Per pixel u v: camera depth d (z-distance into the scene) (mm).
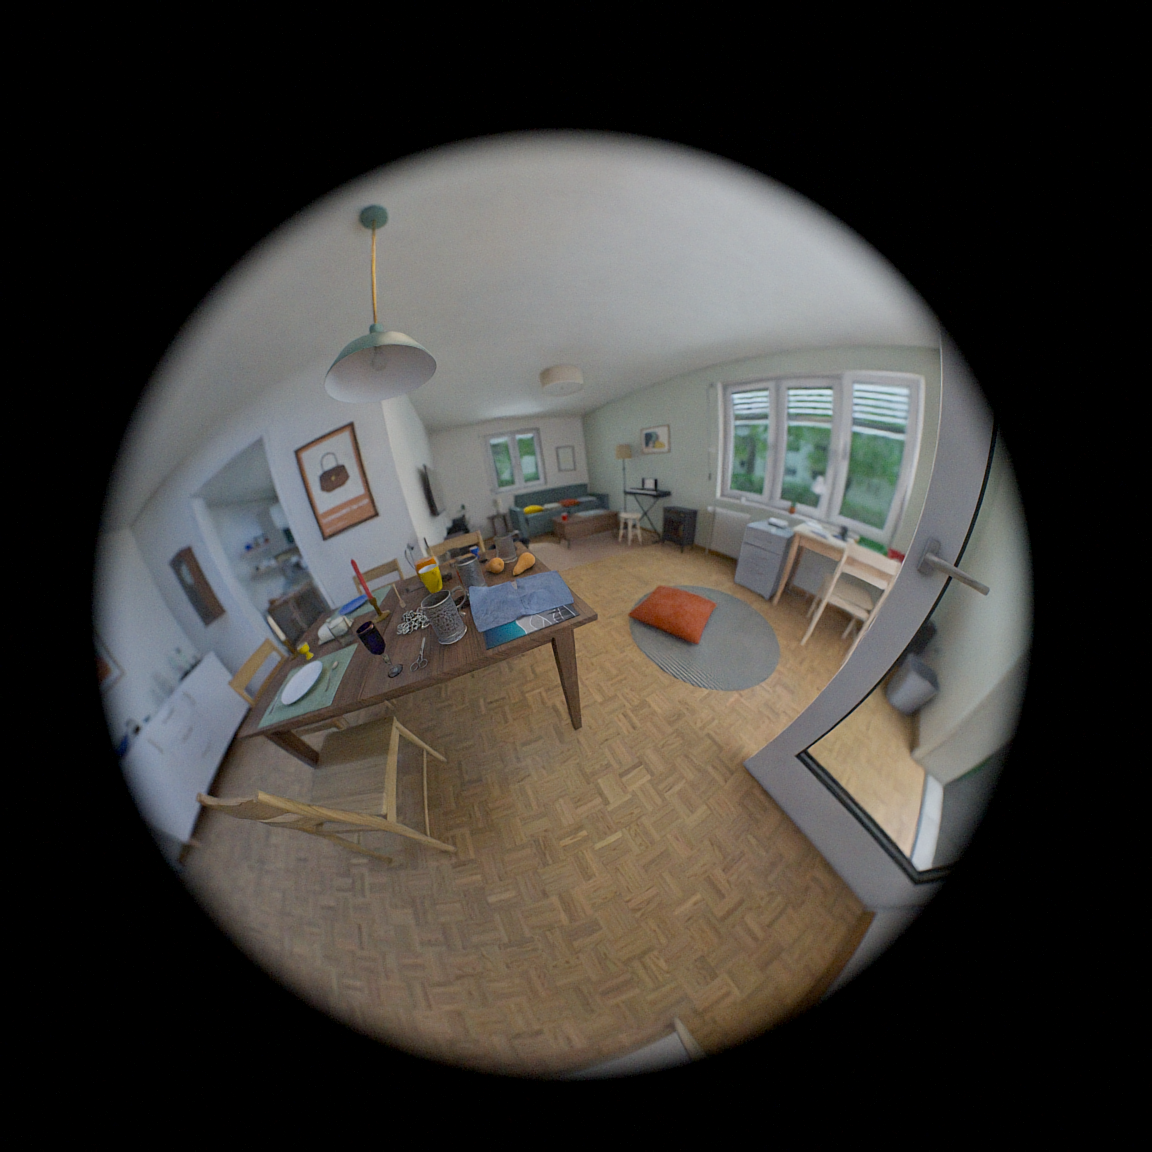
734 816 519
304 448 696
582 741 971
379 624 709
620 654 1425
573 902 386
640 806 670
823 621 1216
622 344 1254
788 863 266
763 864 314
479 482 3884
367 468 1004
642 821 617
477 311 679
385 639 618
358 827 320
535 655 1524
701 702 1017
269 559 1675
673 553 2729
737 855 388
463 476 3698
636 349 1324
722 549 2359
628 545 3068
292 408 515
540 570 893
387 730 614
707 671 1168
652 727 968
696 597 1583
